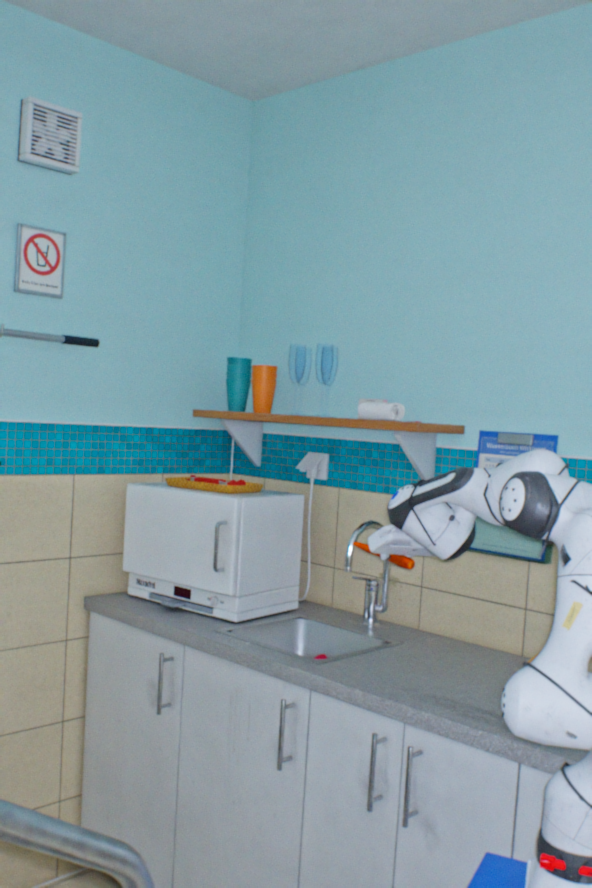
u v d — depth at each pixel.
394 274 2.547
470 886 1.383
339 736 1.936
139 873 0.990
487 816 1.671
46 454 2.505
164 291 2.768
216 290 2.923
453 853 1.723
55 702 2.581
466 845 1.702
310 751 1.997
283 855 2.052
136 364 2.711
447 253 2.419
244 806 2.148
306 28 2.385
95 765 2.606
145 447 2.757
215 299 2.923
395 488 2.532
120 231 2.633
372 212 2.608
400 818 1.816
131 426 2.713
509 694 1.263
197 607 2.484
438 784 1.751
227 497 2.380
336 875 1.936
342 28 2.372
